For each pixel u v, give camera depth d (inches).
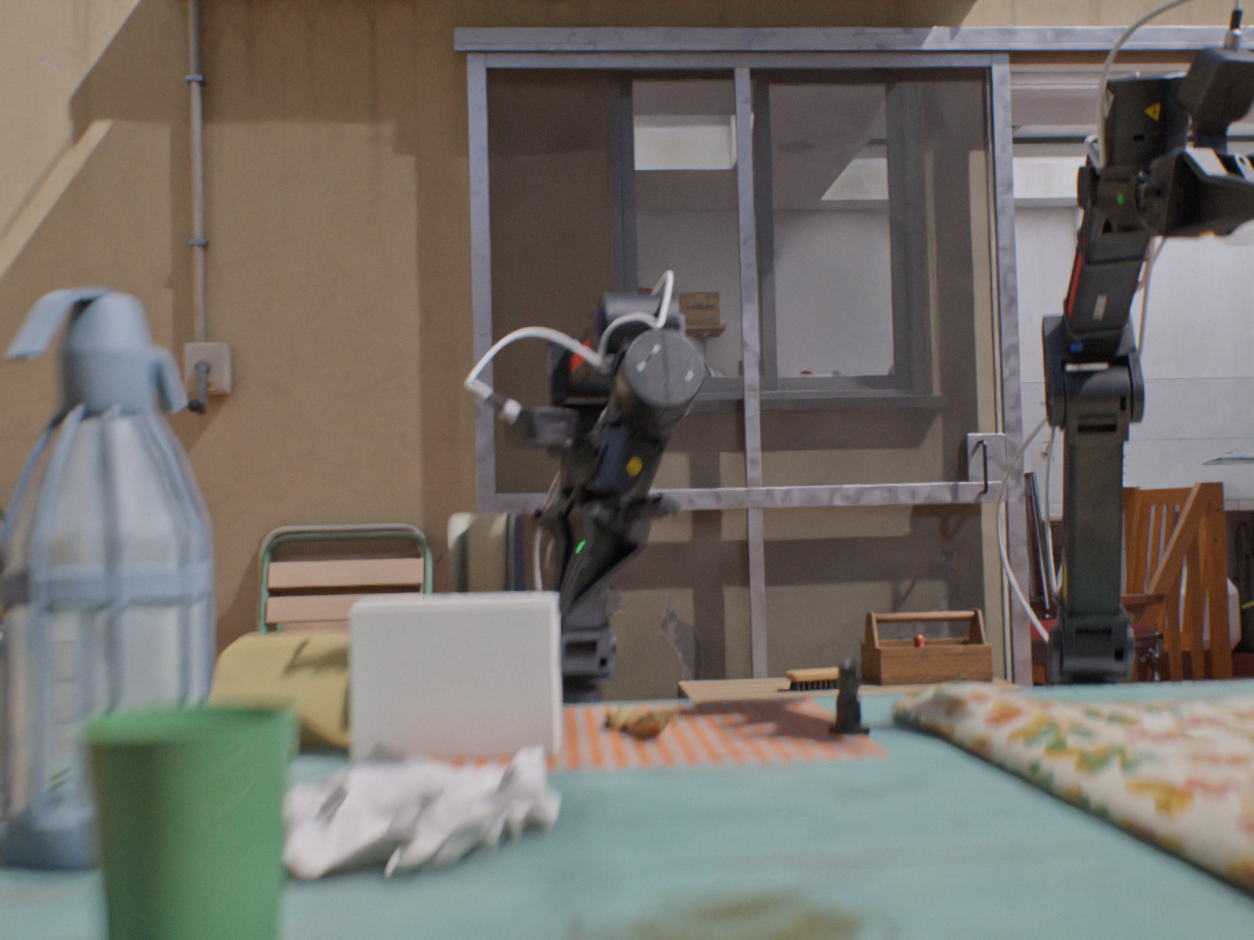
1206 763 31.23
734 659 117.43
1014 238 120.25
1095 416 47.20
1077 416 47.21
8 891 23.43
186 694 25.70
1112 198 38.04
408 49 119.76
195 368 114.29
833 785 30.62
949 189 120.52
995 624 121.43
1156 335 284.96
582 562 36.57
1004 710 34.97
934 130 122.89
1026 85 125.73
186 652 25.72
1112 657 49.56
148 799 16.21
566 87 120.64
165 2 118.41
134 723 18.41
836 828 26.43
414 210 119.22
